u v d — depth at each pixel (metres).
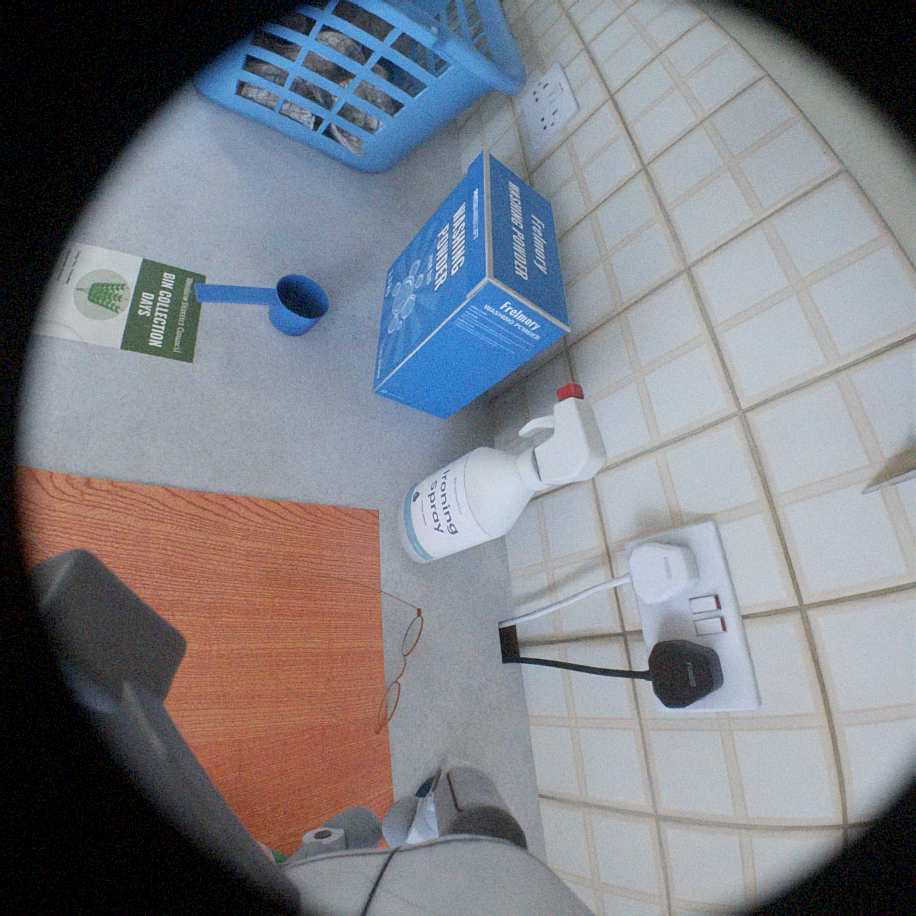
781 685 0.296
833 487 0.294
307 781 0.301
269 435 0.379
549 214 0.467
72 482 0.262
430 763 0.372
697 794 0.321
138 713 0.051
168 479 0.311
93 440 0.281
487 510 0.349
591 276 0.498
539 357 0.540
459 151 0.801
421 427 0.503
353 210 0.549
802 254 0.330
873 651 0.259
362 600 0.385
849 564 0.279
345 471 0.419
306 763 0.305
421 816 0.115
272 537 0.351
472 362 0.436
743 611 0.326
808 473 0.308
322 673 0.339
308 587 0.357
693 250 0.405
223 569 0.317
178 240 0.372
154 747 0.050
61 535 0.247
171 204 0.376
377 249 0.555
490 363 0.439
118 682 0.051
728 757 0.311
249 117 0.469
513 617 0.498
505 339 0.408
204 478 0.330
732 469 0.350
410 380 0.456
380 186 0.603
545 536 0.485
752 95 0.376
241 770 0.274
